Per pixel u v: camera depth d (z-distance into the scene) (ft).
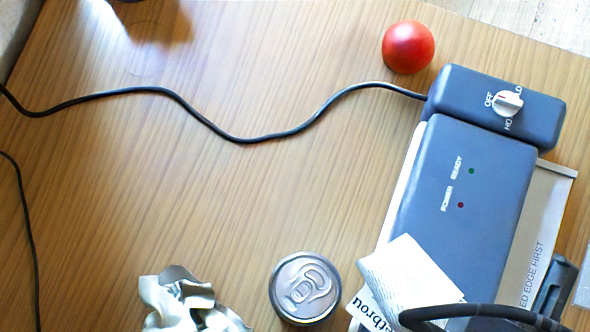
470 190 2.255
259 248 2.466
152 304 2.309
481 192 2.254
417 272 2.122
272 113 2.568
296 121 2.563
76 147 2.535
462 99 2.318
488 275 2.200
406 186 2.312
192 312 2.396
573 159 2.543
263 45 2.622
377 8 2.657
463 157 2.277
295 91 2.586
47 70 2.594
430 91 2.470
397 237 2.225
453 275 2.199
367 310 2.171
